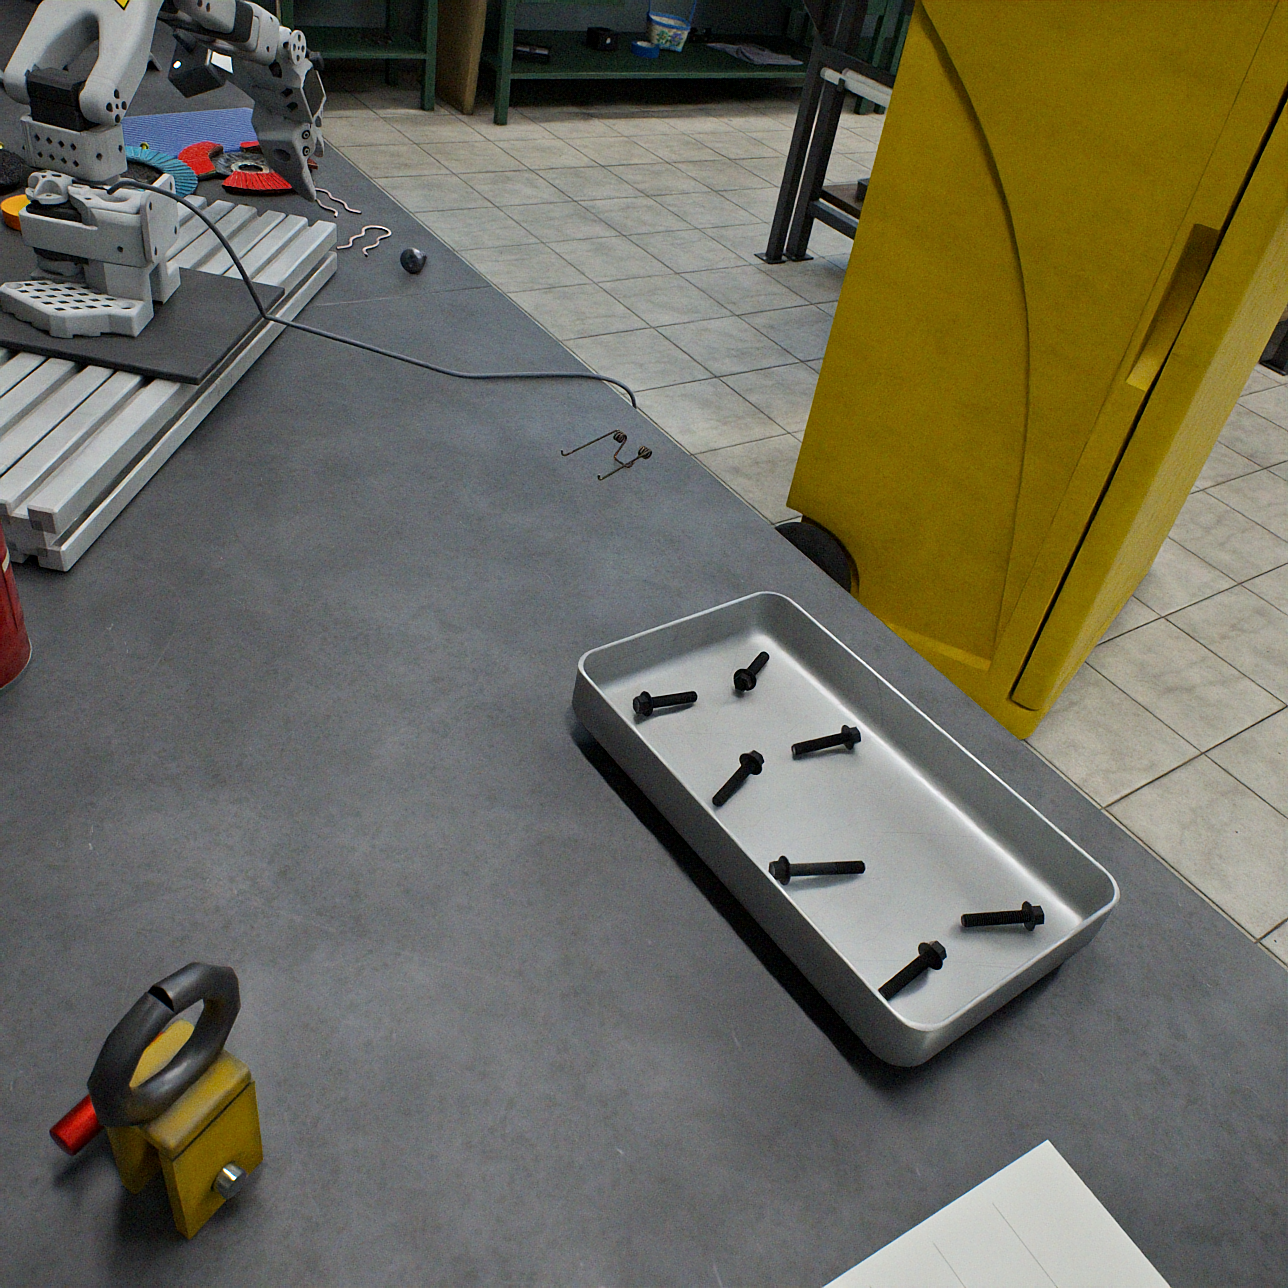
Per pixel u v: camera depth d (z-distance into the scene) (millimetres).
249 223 913
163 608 595
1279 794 2013
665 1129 419
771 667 619
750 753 547
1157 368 1603
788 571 712
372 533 674
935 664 2021
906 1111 439
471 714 570
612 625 642
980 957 489
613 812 534
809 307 3410
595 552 695
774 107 5176
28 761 504
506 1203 390
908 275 1770
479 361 865
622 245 3562
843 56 3205
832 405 1953
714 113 4936
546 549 689
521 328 920
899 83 1651
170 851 479
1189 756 2056
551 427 804
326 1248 370
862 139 4986
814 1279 386
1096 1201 423
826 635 603
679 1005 460
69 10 694
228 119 1192
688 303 3291
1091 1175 431
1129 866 560
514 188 3810
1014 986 458
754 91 5348
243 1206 376
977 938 497
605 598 661
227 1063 350
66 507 589
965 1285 392
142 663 562
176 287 772
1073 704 2121
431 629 615
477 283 975
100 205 689
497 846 508
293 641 591
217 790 508
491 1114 413
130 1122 323
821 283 3577
